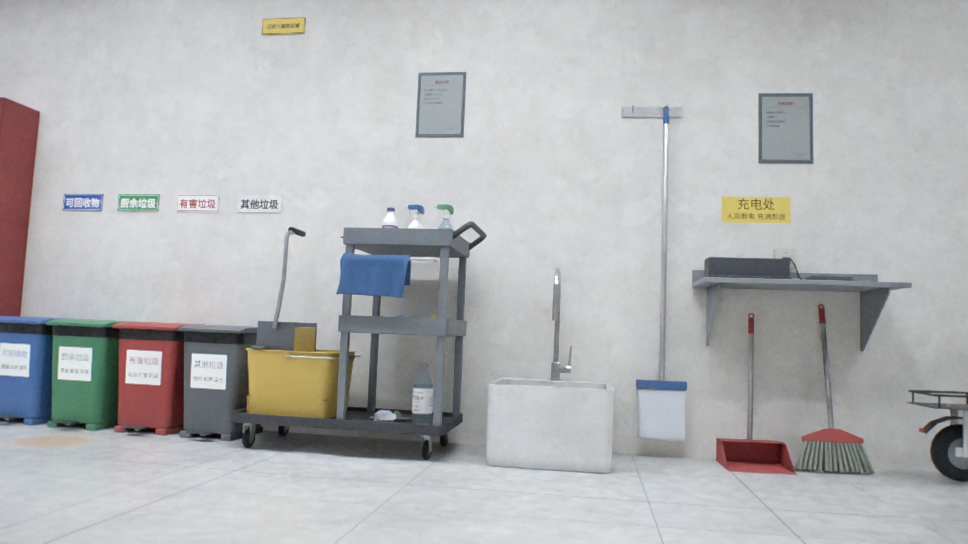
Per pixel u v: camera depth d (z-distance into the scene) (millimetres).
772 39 3185
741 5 3220
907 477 2761
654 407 3060
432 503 2101
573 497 2248
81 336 3156
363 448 2998
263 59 3554
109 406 3209
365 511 1977
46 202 3670
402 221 3368
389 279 2739
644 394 3073
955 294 2973
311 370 2894
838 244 3064
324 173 3449
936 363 2960
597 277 3207
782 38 3179
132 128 3632
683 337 3127
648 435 3042
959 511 2204
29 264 3652
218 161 3540
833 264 3059
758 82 3177
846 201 3074
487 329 3261
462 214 3327
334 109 3472
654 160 3216
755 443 3001
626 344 3161
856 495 2406
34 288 3635
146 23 3676
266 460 2644
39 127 3718
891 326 3001
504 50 3369
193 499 2019
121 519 1781
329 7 3526
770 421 3040
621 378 3151
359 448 2994
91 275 3591
